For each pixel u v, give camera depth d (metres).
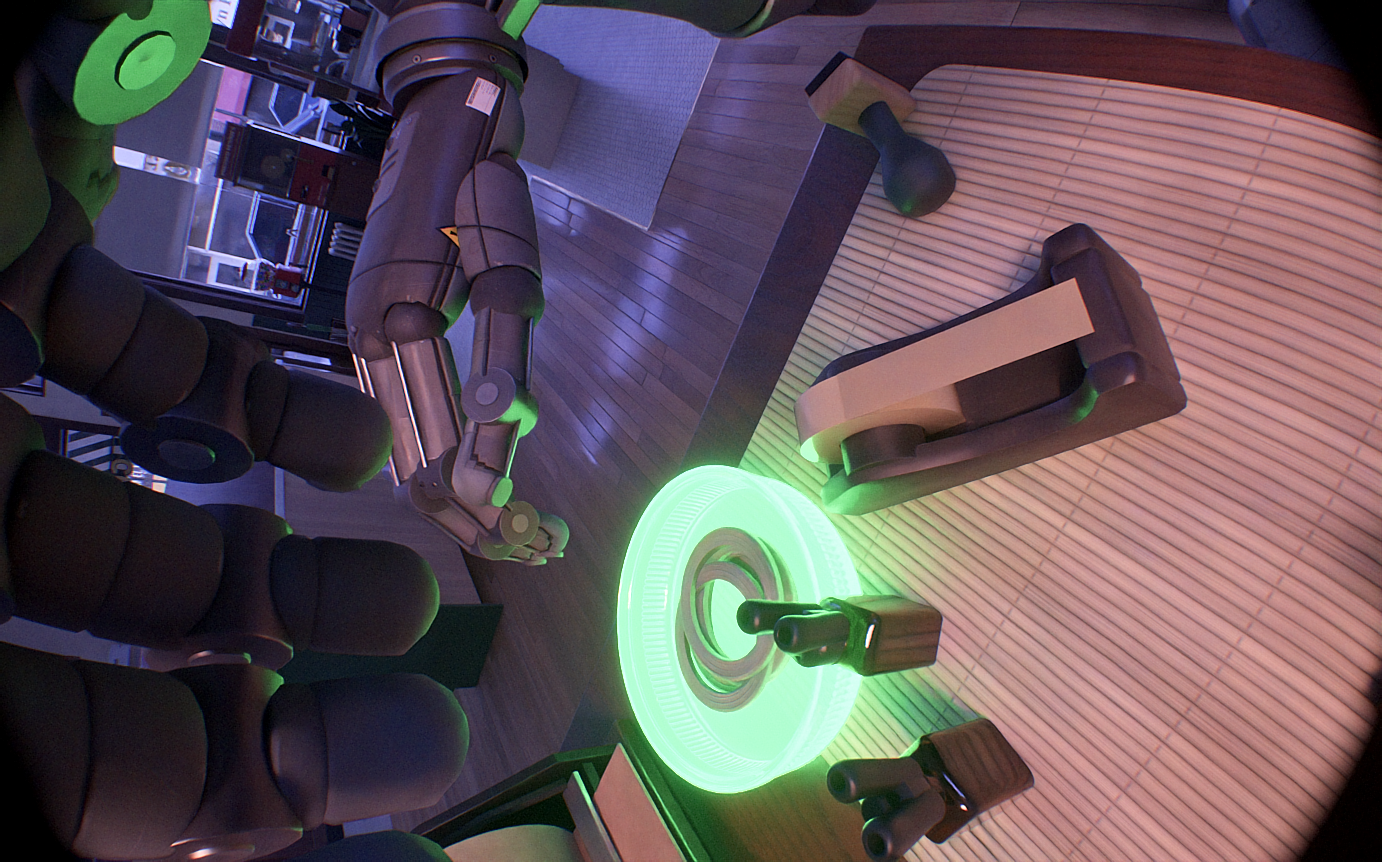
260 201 8.246
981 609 0.261
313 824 0.061
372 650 0.086
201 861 0.054
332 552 0.084
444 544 3.090
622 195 2.531
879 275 0.328
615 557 2.188
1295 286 0.187
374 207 0.249
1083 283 0.195
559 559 2.502
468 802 0.377
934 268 0.303
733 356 0.416
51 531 0.055
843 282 0.347
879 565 0.303
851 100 0.291
